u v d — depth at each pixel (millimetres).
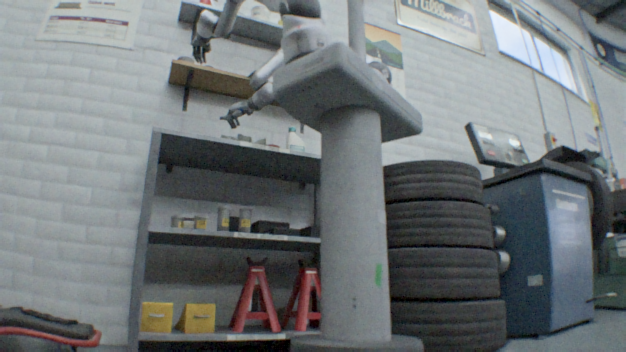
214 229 1861
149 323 1327
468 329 1447
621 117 4435
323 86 928
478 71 3025
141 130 1843
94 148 1733
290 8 977
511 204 1989
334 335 876
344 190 957
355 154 980
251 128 2084
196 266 1783
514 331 1833
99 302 1579
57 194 1616
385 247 957
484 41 3184
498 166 2328
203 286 1773
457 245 1580
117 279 1635
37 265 1499
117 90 1844
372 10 2709
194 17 2046
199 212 1854
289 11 980
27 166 1580
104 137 1765
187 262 1772
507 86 3143
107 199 1703
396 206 1685
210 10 1994
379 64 1300
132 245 1696
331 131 1024
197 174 1898
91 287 1581
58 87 1724
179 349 1609
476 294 1503
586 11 4963
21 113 1611
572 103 3666
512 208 1980
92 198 1678
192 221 1632
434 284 1504
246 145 1573
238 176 1981
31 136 1617
